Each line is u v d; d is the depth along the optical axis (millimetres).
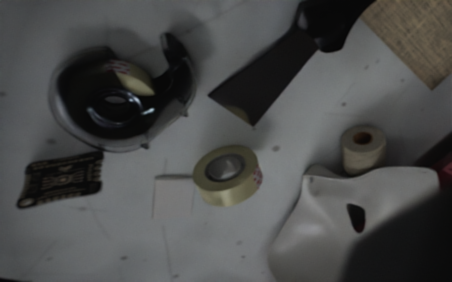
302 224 460
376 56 391
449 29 396
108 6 303
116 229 420
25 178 341
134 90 319
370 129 425
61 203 385
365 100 417
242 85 362
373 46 383
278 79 367
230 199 366
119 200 401
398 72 409
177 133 377
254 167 372
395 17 371
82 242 417
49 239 404
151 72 338
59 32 305
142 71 329
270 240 497
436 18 385
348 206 503
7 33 298
